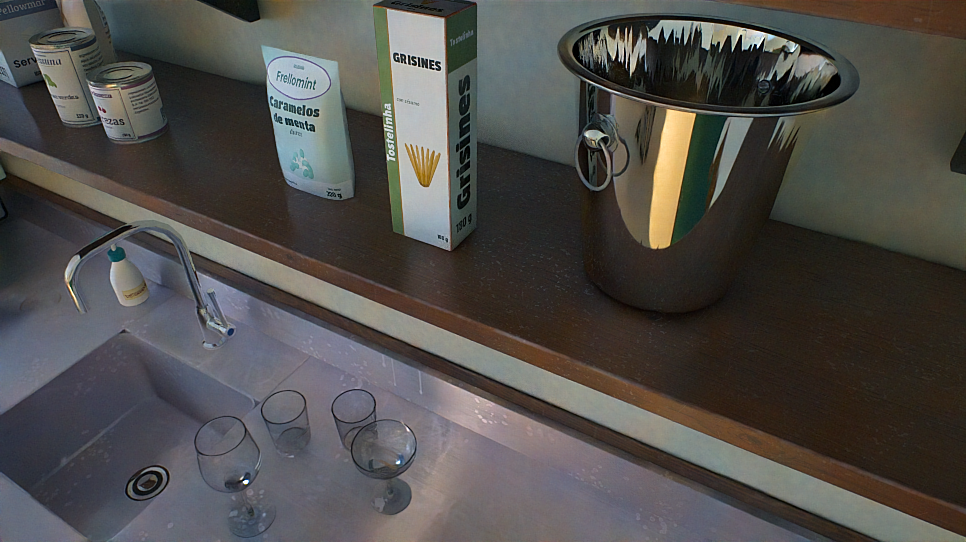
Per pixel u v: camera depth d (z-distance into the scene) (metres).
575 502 1.018
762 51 0.521
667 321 0.533
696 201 0.443
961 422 0.448
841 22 0.542
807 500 0.857
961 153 0.522
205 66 0.994
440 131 0.535
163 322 1.350
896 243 0.618
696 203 0.444
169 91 0.924
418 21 0.487
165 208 0.687
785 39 0.503
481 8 0.705
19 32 0.910
